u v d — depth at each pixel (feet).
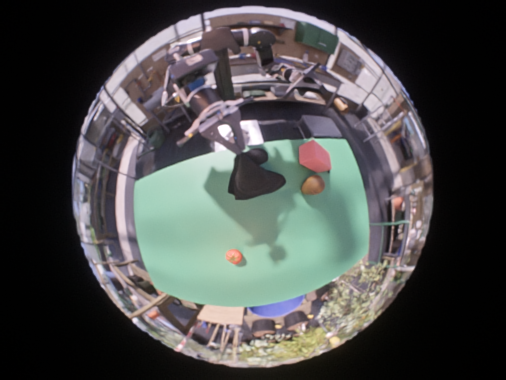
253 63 1.954
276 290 1.016
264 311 1.583
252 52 2.169
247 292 1.017
